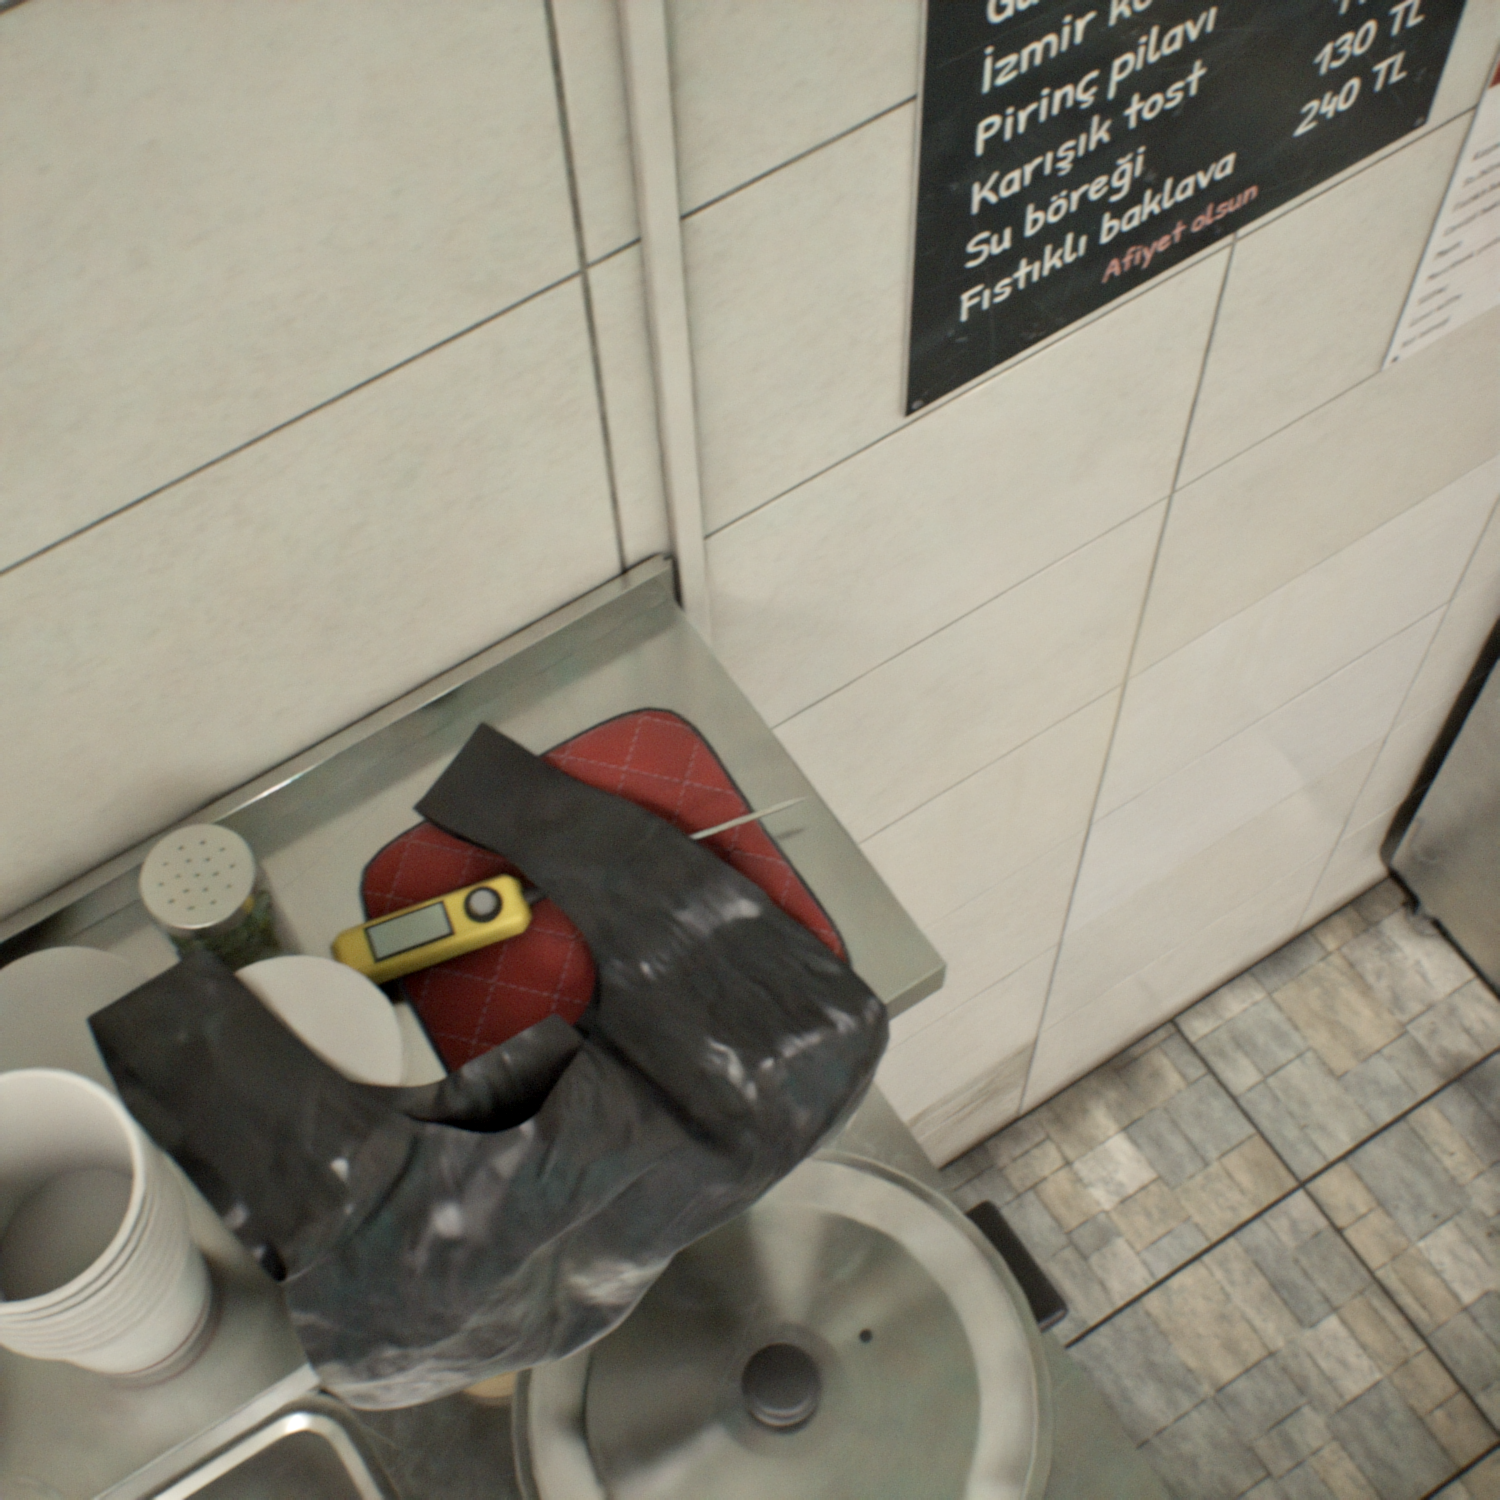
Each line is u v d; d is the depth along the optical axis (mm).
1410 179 1351
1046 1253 2553
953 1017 2158
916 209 1073
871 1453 1340
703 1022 1081
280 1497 1580
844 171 1024
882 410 1207
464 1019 1090
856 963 1107
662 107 905
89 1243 967
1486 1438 2448
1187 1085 2639
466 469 1033
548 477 1076
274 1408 1040
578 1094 1007
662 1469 1342
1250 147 1207
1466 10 1234
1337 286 1407
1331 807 2356
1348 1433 2454
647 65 881
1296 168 1254
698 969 1096
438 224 897
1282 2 1116
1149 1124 2619
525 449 1048
